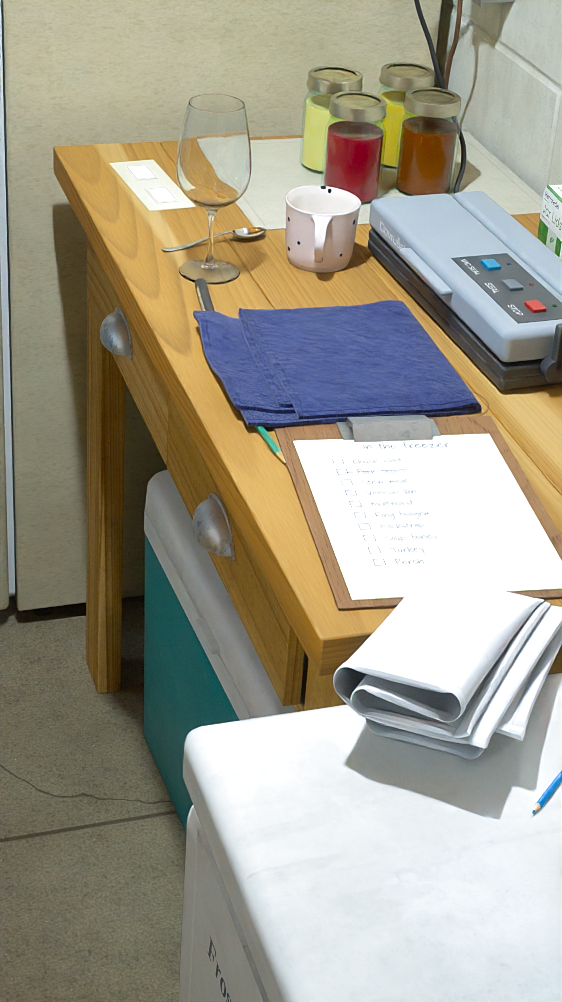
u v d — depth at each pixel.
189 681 2.278
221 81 2.423
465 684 1.233
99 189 2.200
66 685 2.696
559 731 1.310
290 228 2.005
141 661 2.761
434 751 1.280
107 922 2.270
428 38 2.279
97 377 2.404
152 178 2.239
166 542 2.298
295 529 1.533
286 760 1.261
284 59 2.434
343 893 1.148
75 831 2.414
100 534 2.525
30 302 2.512
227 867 1.192
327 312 1.888
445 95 2.215
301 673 1.581
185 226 2.114
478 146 2.429
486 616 1.355
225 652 2.088
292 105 2.475
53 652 2.767
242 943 1.197
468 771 1.263
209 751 1.265
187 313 1.902
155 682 2.473
